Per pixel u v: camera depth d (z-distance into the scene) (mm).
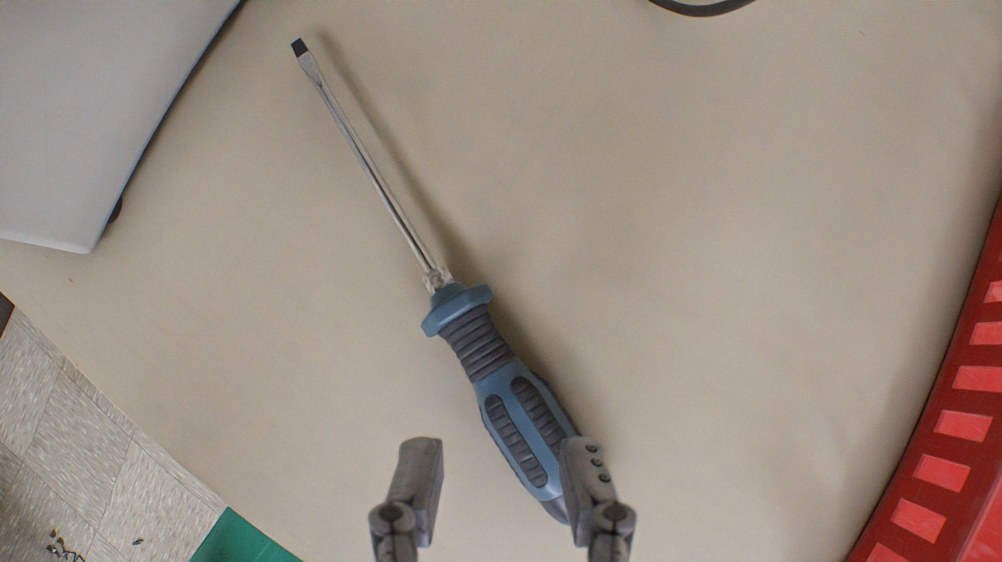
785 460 227
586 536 136
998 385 216
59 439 1085
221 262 255
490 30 258
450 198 250
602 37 253
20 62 165
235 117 263
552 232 245
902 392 225
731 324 235
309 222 253
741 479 227
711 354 235
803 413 228
